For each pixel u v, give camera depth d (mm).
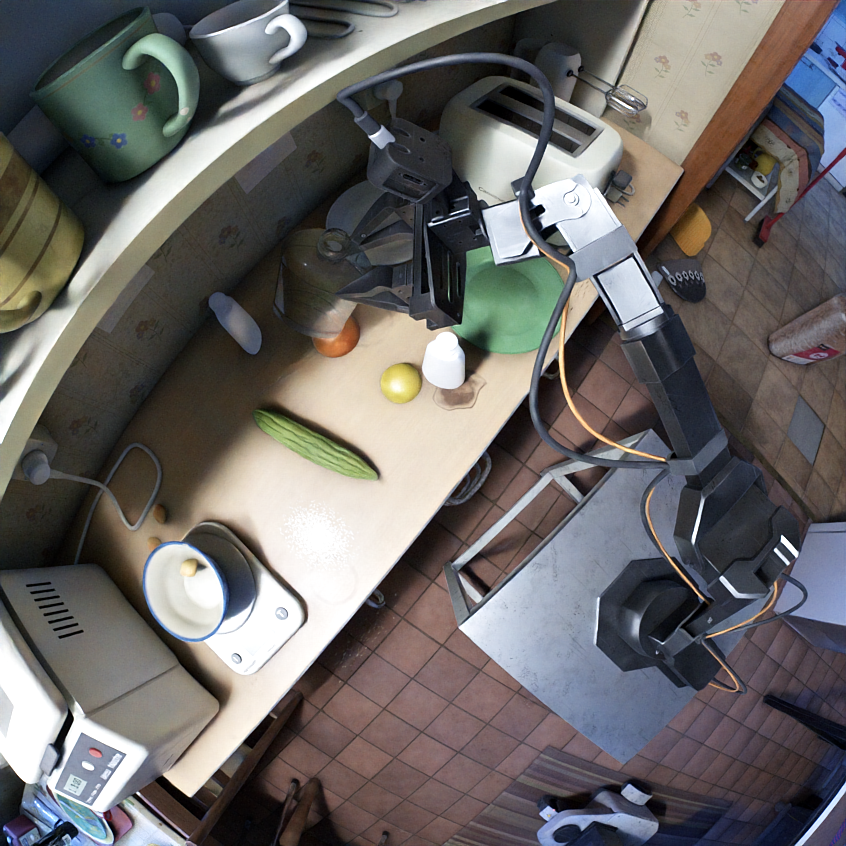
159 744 305
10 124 130
